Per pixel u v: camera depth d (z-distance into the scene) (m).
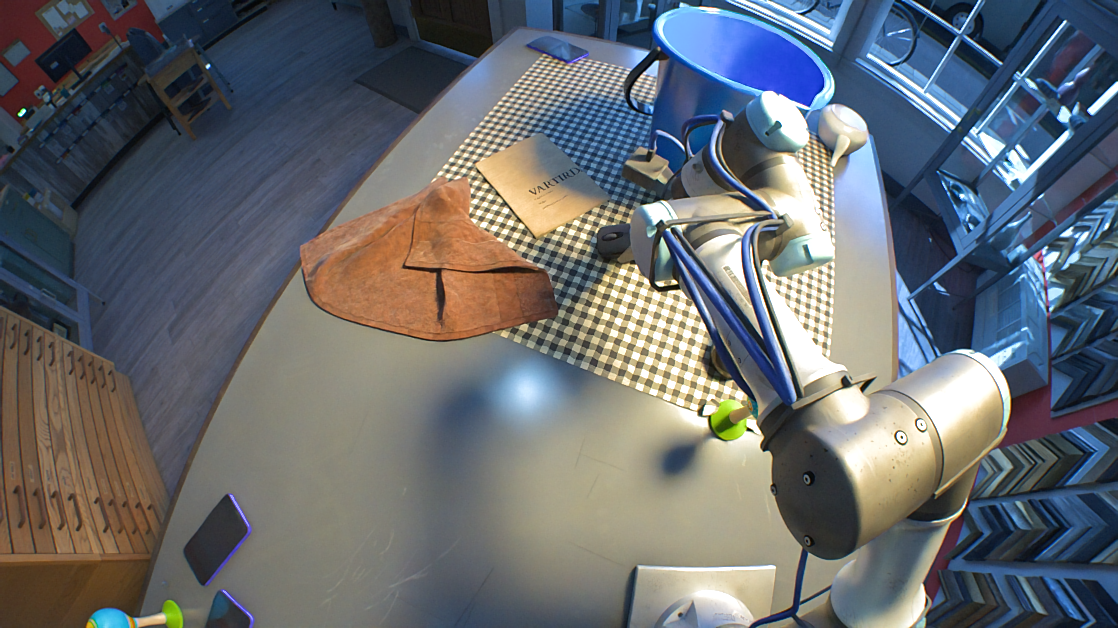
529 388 0.509
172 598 0.342
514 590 0.398
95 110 1.862
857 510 0.125
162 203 1.953
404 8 2.286
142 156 2.314
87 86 1.669
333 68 2.467
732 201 0.285
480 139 0.717
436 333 0.538
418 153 0.709
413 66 2.345
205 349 1.455
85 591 0.524
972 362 0.157
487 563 0.413
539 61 0.847
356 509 0.438
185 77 2.281
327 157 1.964
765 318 0.185
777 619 0.254
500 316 0.549
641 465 0.463
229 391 0.504
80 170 2.000
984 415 0.134
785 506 0.167
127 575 0.684
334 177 1.883
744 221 0.278
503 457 0.471
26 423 0.568
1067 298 0.764
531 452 0.473
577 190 0.647
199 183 1.993
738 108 0.416
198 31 3.042
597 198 0.639
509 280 0.573
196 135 2.294
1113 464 0.369
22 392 0.604
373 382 0.514
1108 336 0.527
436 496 0.449
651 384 0.506
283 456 0.464
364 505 0.441
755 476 0.448
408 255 0.597
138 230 1.861
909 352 1.384
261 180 1.929
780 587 0.380
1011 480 0.733
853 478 0.131
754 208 0.281
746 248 0.213
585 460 0.468
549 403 0.500
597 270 0.582
